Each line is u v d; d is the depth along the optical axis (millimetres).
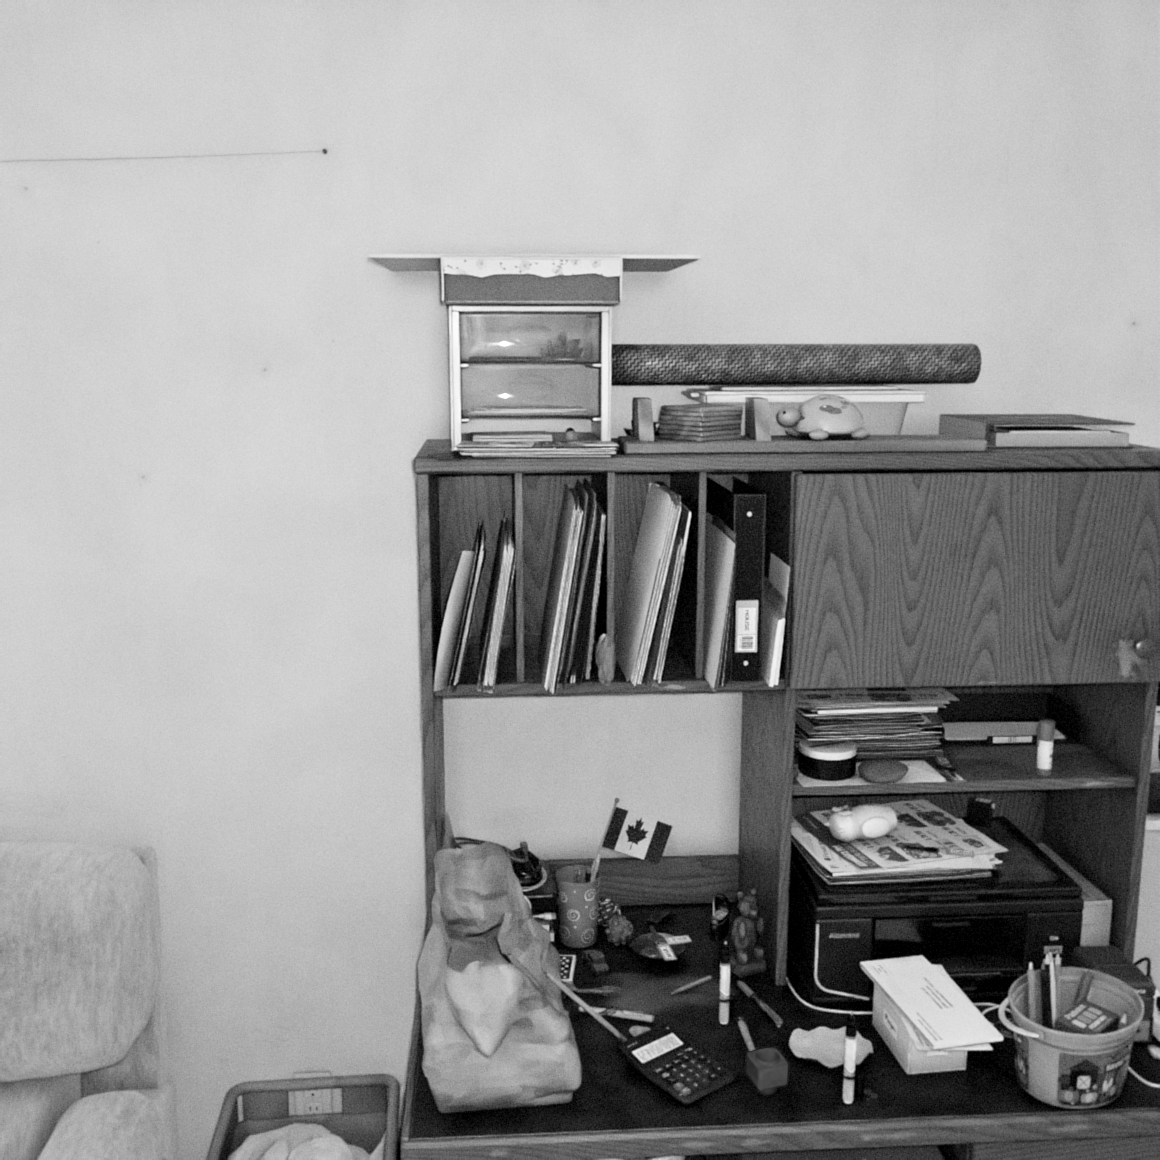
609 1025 1902
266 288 2163
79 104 2089
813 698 2062
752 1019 1983
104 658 2264
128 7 2066
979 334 2260
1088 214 2233
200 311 2163
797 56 2151
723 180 2181
